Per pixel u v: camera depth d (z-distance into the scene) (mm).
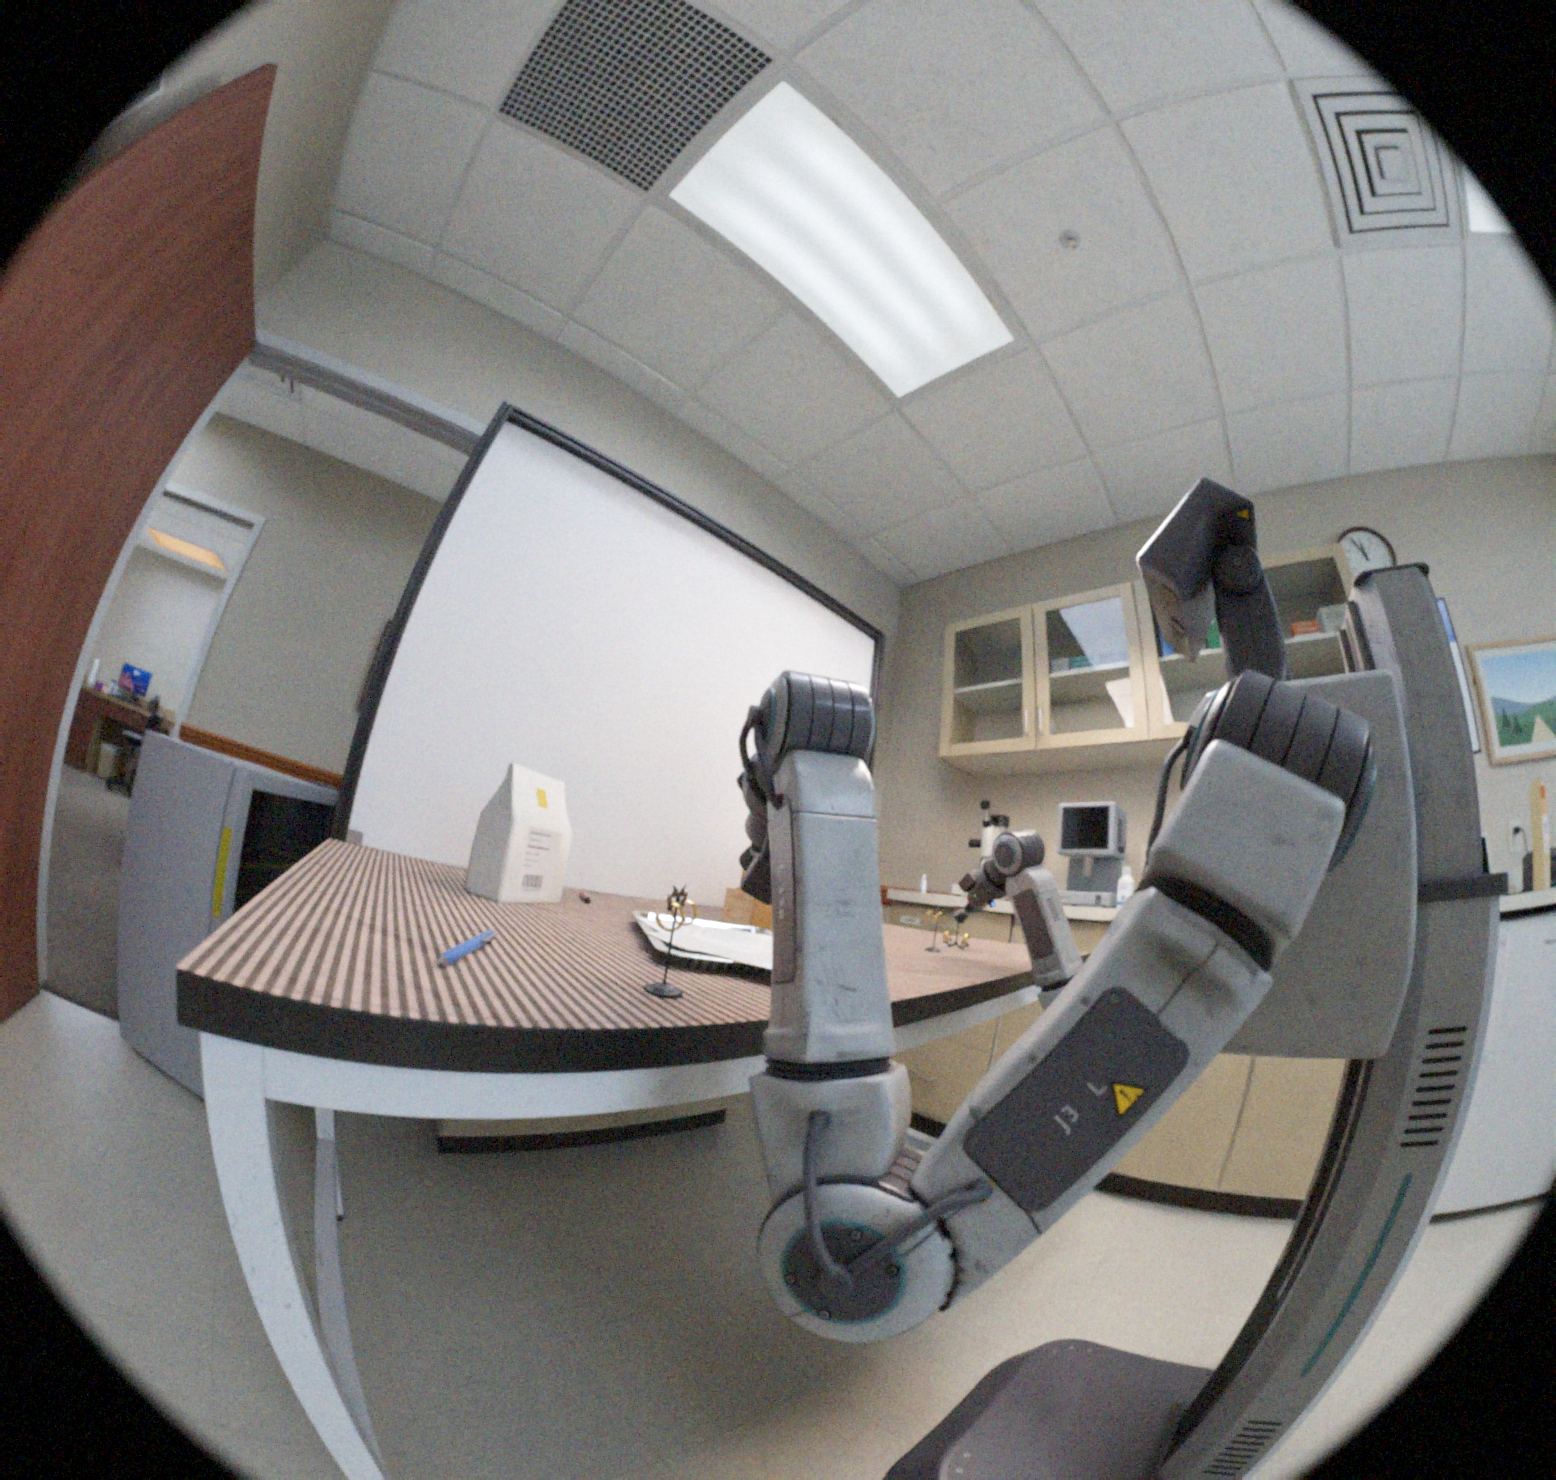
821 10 367
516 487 957
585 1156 1066
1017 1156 157
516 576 958
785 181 910
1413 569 189
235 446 1634
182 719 1534
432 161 698
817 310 1363
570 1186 911
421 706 818
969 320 1276
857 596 2715
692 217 1045
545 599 1001
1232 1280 406
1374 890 165
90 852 1106
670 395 1825
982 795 2276
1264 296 708
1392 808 165
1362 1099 152
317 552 2098
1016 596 2397
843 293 1281
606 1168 1034
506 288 1273
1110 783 1829
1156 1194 840
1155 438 1469
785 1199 184
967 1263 138
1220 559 368
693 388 1788
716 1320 562
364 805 732
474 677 892
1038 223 865
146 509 654
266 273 674
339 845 630
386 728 770
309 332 908
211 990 124
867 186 892
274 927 219
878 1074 215
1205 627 454
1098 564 2074
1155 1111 141
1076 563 2167
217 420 1505
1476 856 125
